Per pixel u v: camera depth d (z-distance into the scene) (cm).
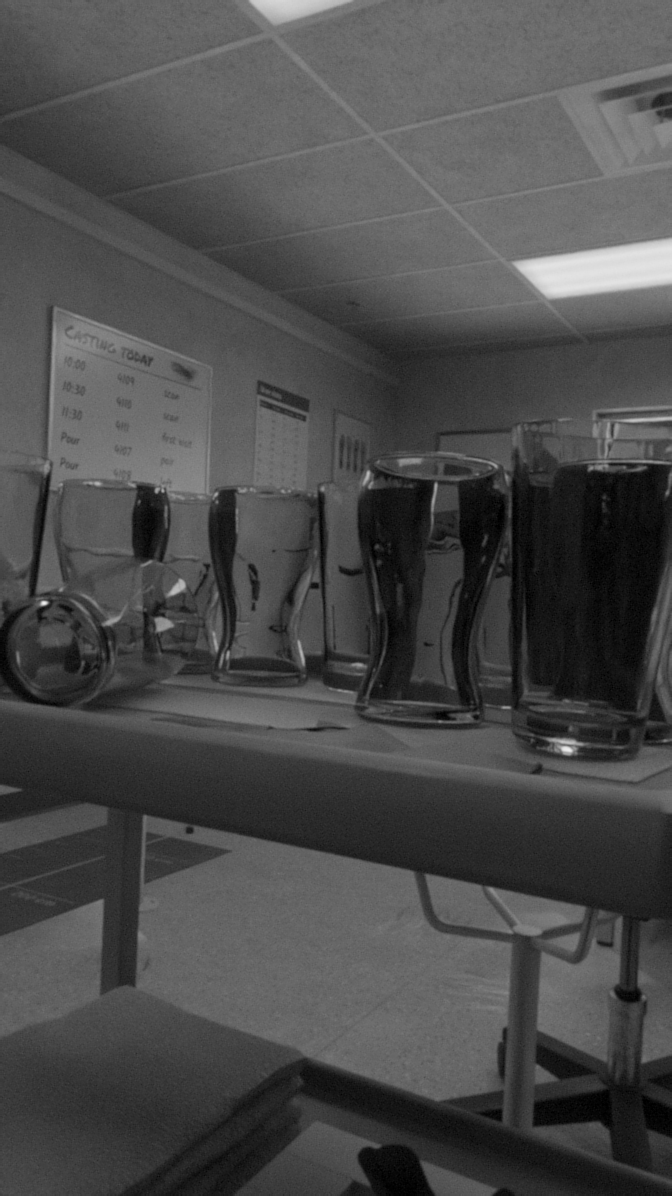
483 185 338.3
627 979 145.6
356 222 376.2
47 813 356.2
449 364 581.4
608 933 242.7
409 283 447.6
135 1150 55.7
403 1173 51.2
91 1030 70.7
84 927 240.2
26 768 35.9
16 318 335.5
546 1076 175.2
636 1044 144.6
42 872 282.6
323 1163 56.0
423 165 324.8
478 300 468.2
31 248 339.8
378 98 282.5
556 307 473.7
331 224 380.4
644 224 366.3
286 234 392.6
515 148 309.7
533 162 318.9
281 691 65.6
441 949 236.3
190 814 31.9
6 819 341.4
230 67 269.4
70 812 359.4
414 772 27.7
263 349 470.0
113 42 259.6
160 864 296.2
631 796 24.7
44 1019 188.8
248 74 272.6
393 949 234.8
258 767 30.5
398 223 376.3
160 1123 58.3
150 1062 65.3
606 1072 147.9
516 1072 98.6
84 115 300.9
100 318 371.4
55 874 281.2
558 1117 143.6
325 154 320.0
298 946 233.9
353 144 312.0
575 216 361.8
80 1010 73.6
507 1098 99.3
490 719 55.4
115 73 275.3
